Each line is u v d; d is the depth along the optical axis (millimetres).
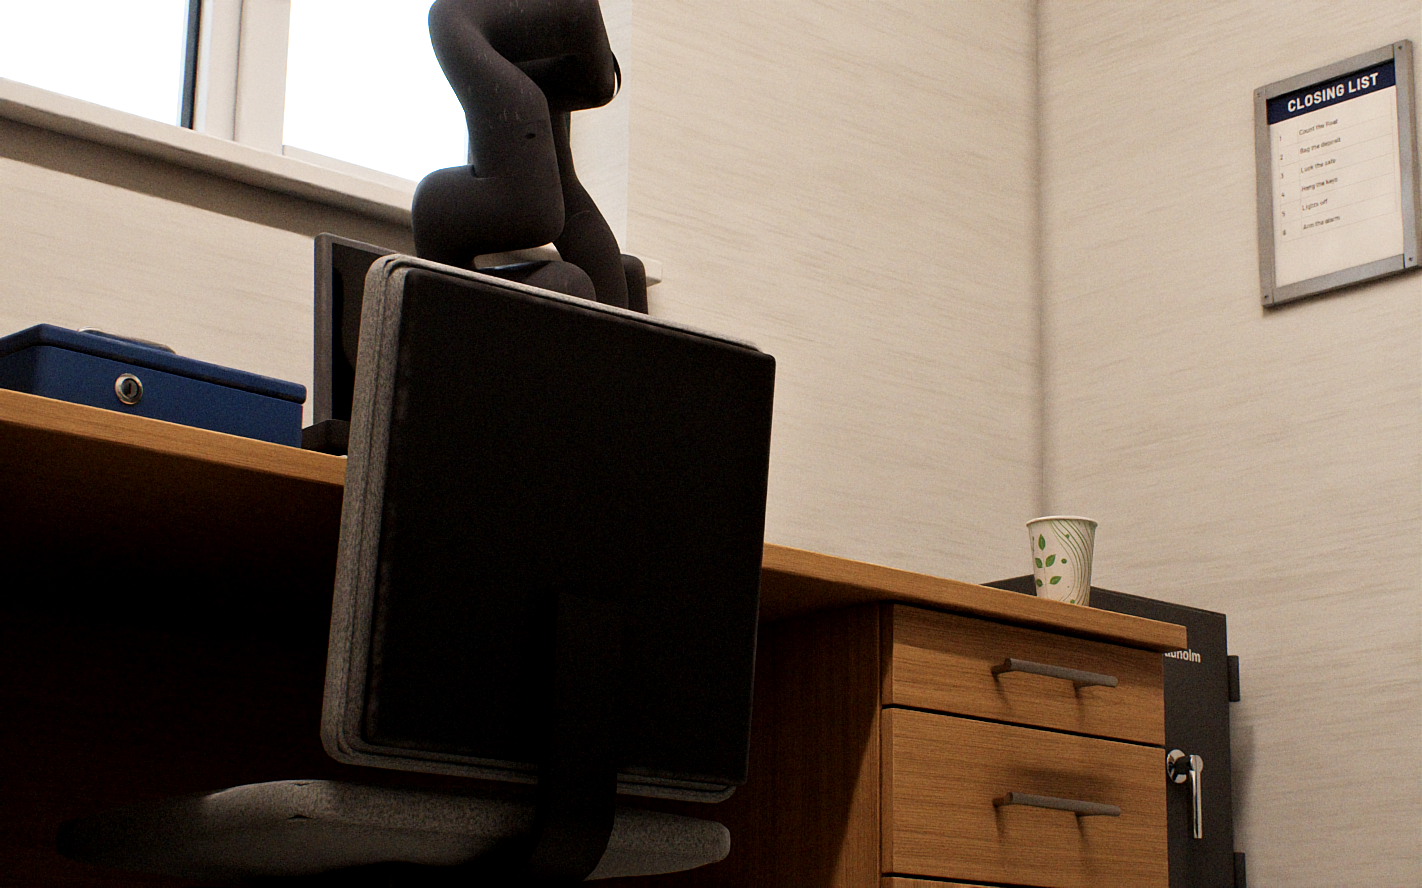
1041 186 4207
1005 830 2889
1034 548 3100
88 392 2311
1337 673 3641
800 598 2842
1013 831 2897
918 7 4096
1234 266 3898
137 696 2919
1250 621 3762
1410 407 3634
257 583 2784
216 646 2995
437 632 2278
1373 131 3754
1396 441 3640
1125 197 4076
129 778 2895
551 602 2352
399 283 2321
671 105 3713
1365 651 3615
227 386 2419
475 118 2799
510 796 2386
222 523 2515
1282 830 3660
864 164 3953
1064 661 3002
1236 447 3836
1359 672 3616
